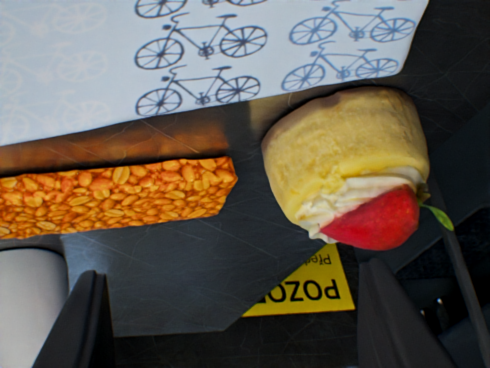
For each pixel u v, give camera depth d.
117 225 0.499
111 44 0.361
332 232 0.457
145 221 0.502
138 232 0.547
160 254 0.582
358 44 0.399
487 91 0.500
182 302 0.664
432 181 2.433
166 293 0.642
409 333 0.101
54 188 0.456
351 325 0.885
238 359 0.811
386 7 0.375
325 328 0.869
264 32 0.379
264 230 0.588
